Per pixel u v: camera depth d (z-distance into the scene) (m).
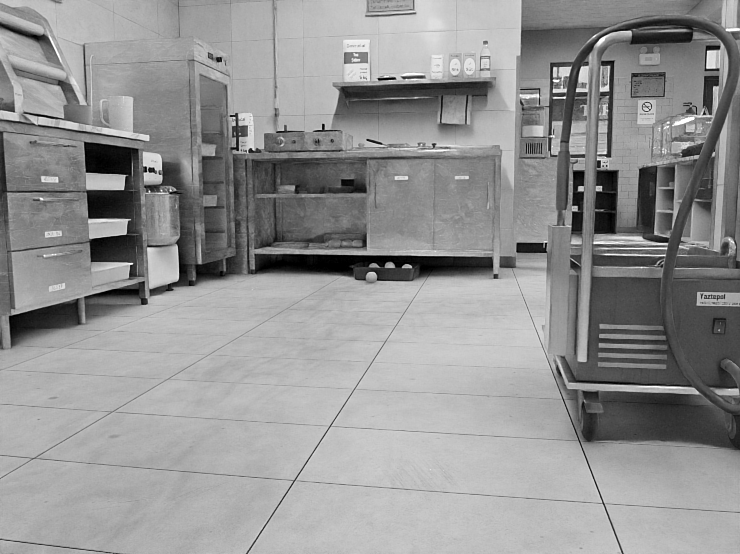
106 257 3.273
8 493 1.200
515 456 1.372
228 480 1.261
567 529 1.069
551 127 9.109
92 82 3.867
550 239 1.455
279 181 5.028
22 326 2.741
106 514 1.123
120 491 1.212
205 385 1.892
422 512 1.132
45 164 2.451
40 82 3.009
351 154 4.247
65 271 2.585
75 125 2.613
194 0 5.024
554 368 2.060
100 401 1.744
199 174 3.840
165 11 4.847
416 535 1.055
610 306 1.396
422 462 1.344
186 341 2.458
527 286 3.873
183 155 3.823
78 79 3.818
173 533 1.061
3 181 2.249
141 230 3.223
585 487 1.223
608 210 9.014
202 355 2.244
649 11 7.943
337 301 3.362
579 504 1.156
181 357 2.217
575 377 1.441
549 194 5.939
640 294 1.381
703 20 1.241
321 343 2.420
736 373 1.301
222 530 1.072
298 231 5.084
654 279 1.373
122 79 3.830
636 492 1.200
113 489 1.220
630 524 1.083
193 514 1.125
